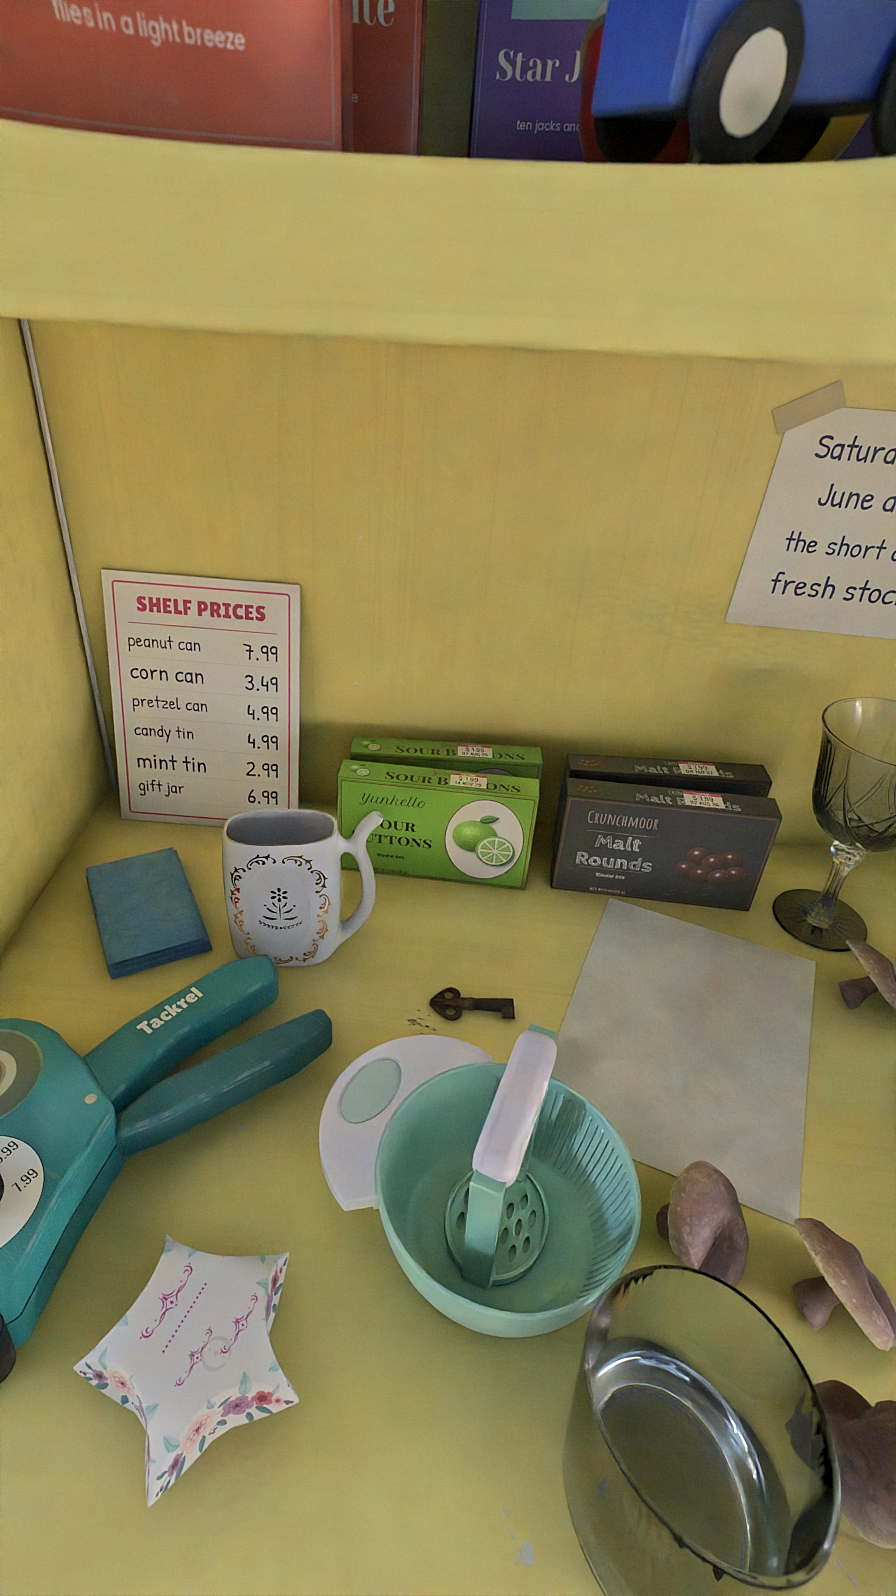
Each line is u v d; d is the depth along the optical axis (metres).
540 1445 0.383
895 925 0.662
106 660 0.696
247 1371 0.372
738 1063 0.550
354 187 0.211
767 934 0.647
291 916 0.569
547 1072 0.406
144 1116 0.462
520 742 0.705
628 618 0.637
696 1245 0.421
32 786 0.624
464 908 0.655
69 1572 0.355
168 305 0.229
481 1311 0.371
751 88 0.222
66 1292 0.425
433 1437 0.384
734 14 0.216
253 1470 0.373
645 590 0.624
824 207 0.207
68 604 0.657
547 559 0.617
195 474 0.605
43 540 0.611
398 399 0.566
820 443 0.559
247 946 0.586
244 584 0.644
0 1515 0.366
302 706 0.704
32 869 0.635
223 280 0.225
